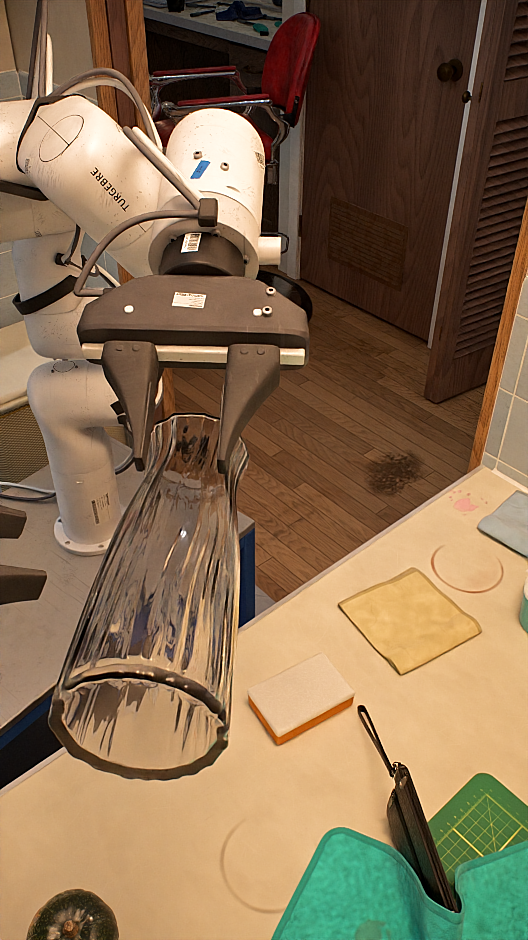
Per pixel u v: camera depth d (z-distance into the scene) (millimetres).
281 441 2584
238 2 3353
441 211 2741
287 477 2445
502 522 1023
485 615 929
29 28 1598
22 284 1007
